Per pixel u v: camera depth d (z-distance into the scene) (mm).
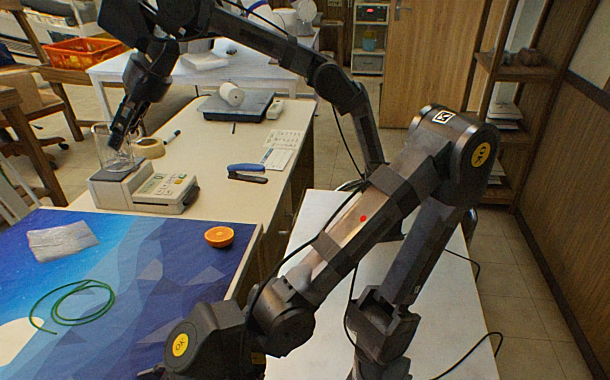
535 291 2215
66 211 1155
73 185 3080
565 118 2221
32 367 736
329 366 706
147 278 933
